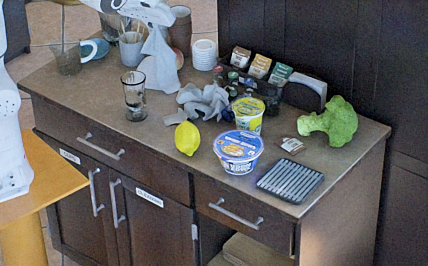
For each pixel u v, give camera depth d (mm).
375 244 3372
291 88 3074
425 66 2849
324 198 2807
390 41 2882
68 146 3299
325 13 2981
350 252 3174
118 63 3327
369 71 2991
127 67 3307
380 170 3114
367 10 2876
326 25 3003
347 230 3081
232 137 2878
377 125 3028
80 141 3155
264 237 2885
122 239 3384
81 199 3420
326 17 2986
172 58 3187
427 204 3125
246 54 3213
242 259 3185
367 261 3336
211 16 5198
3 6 4665
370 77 3000
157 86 3211
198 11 5240
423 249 3240
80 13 5252
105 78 3259
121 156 3130
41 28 5143
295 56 3151
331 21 2982
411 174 3101
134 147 3060
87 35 5080
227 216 2944
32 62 4895
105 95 3184
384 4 2826
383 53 2921
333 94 3133
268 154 2930
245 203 2858
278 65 3163
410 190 3140
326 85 3043
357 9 2893
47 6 5317
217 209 2885
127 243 3377
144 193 3153
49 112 3260
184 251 3183
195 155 2934
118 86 3222
